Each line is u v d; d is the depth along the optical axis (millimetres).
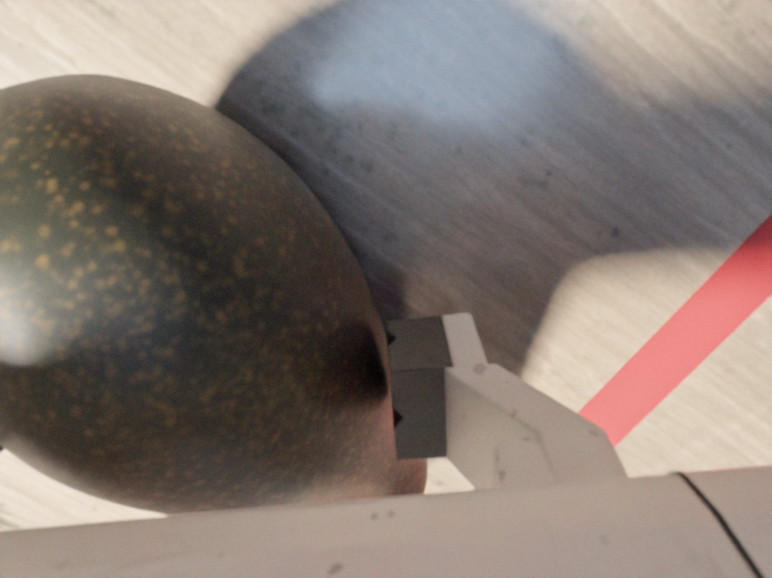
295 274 82
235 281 74
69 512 169
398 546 50
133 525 55
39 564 51
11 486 165
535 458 69
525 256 138
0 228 67
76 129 72
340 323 91
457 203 133
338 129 128
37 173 68
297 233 85
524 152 129
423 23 120
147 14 120
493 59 122
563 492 55
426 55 122
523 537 50
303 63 123
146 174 72
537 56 122
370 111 126
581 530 51
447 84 124
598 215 134
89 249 67
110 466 75
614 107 125
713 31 119
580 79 123
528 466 68
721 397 151
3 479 165
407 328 97
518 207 134
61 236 67
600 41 120
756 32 119
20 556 53
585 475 66
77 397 69
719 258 137
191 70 124
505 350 147
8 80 125
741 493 53
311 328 85
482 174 131
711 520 51
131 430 72
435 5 118
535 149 129
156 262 69
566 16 119
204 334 72
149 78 124
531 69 123
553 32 120
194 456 78
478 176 131
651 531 50
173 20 120
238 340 75
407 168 131
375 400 104
